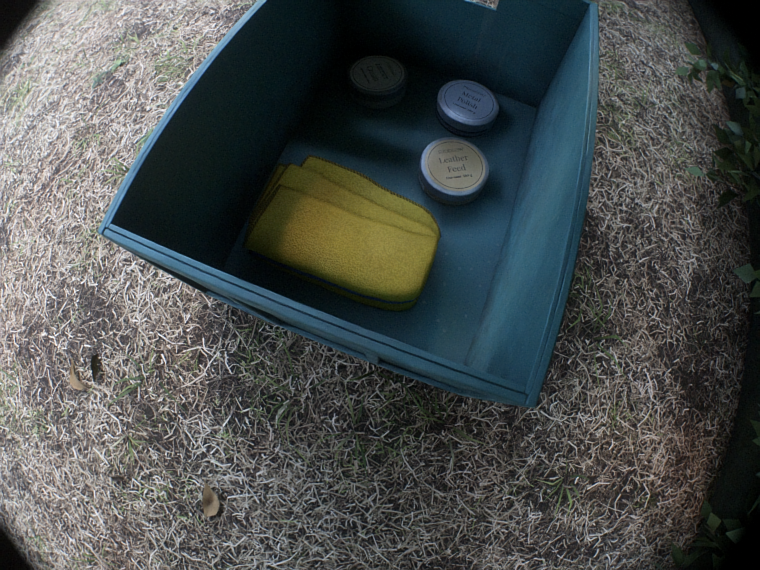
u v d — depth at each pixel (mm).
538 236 291
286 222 376
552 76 410
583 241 457
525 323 250
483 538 380
